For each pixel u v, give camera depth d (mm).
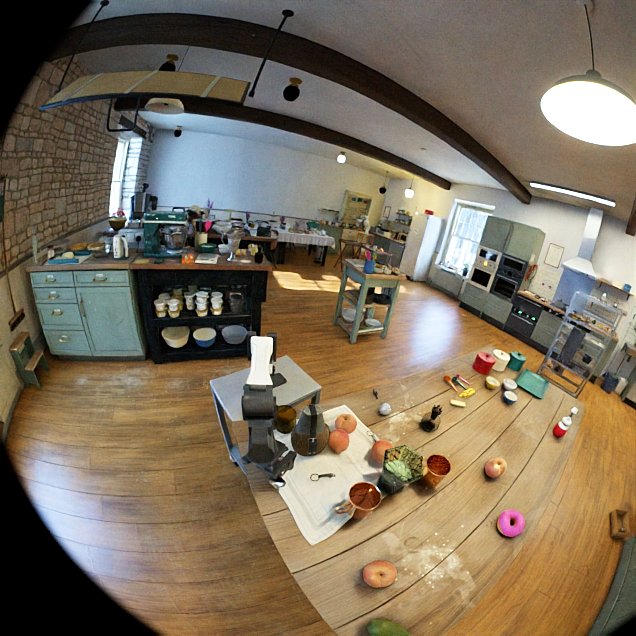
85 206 1418
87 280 879
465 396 1114
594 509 906
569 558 572
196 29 648
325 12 856
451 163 4222
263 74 1747
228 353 1907
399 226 7700
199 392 1442
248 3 634
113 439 682
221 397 776
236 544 595
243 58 1367
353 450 700
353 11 849
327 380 2102
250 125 3715
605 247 3239
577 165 2114
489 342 3807
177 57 1012
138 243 1361
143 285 1240
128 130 610
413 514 505
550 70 921
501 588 510
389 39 1139
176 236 1398
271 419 457
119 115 1510
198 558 410
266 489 475
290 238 4892
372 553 370
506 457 753
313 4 763
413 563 351
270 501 444
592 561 462
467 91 1637
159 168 3767
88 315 931
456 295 5918
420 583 291
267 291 3582
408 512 510
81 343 898
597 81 334
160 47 748
